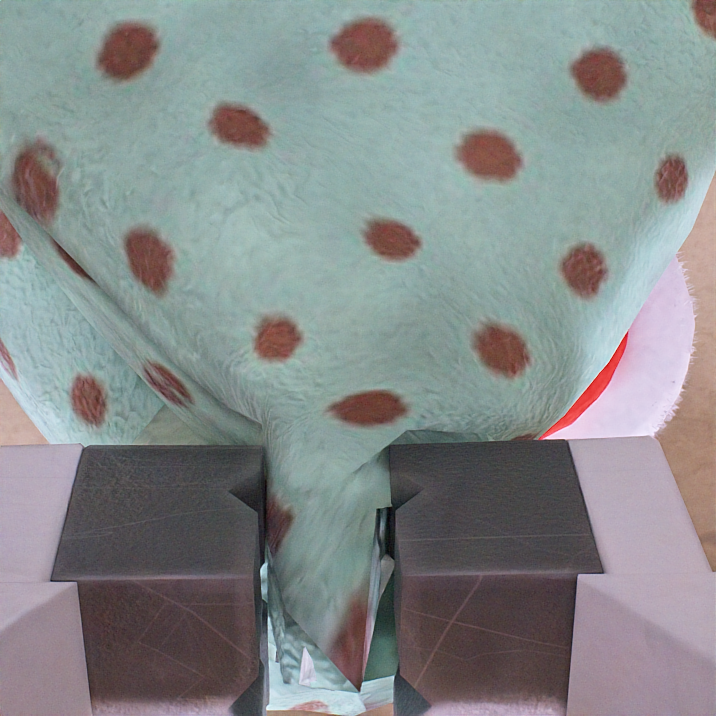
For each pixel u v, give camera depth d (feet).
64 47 0.331
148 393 0.366
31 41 0.332
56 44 0.331
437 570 0.268
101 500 0.288
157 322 0.325
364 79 0.322
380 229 0.315
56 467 0.299
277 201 0.317
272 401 0.309
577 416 0.498
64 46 0.331
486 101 0.323
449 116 0.322
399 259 0.314
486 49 0.322
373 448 0.305
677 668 0.249
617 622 0.259
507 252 0.322
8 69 0.333
